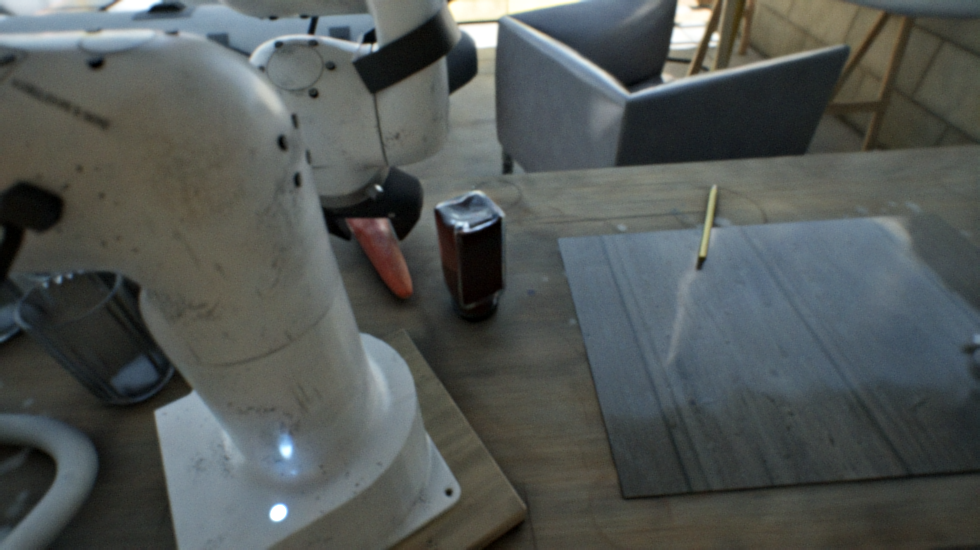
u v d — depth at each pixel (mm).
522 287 490
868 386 395
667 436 370
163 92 143
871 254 505
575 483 349
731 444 364
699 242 527
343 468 266
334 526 262
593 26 1572
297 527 246
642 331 443
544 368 420
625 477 349
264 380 209
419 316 467
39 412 405
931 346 421
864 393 391
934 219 542
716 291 475
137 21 1463
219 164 151
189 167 148
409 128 300
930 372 402
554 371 417
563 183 619
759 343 429
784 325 442
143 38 150
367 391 273
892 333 432
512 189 613
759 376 405
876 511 329
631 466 354
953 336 428
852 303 458
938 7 1288
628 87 1715
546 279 497
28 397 416
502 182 625
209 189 152
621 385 403
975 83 1822
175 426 289
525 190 611
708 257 510
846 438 364
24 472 368
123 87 141
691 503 336
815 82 1283
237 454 271
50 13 1618
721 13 1917
